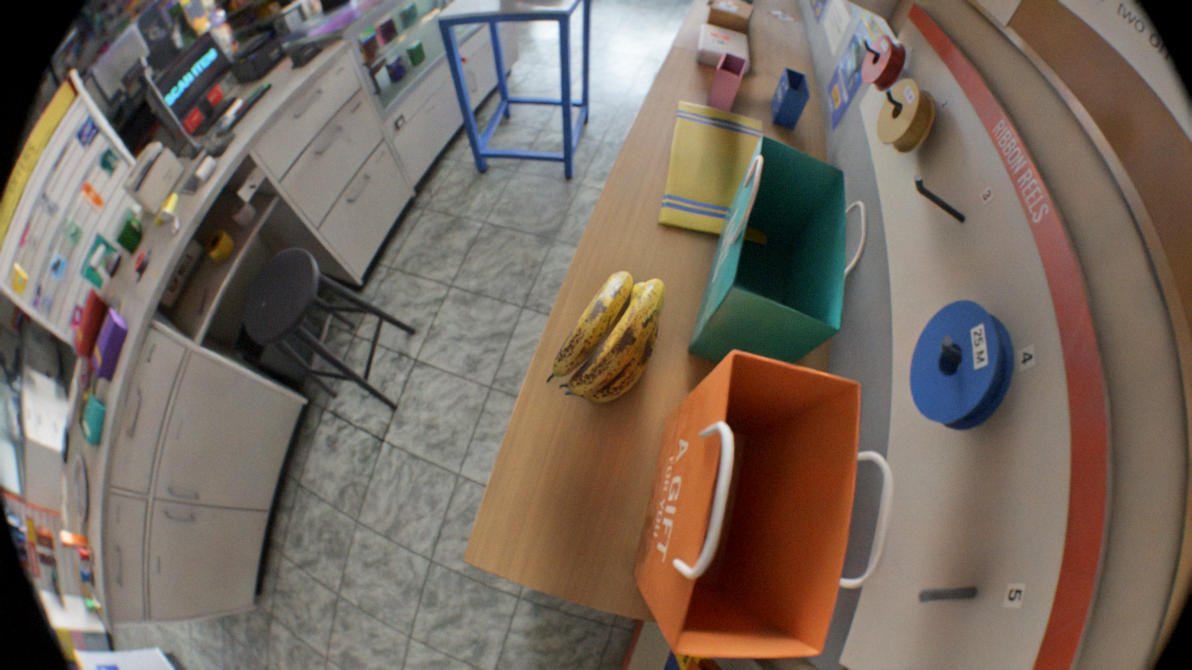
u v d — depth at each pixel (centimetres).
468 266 156.3
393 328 145.0
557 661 106.3
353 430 129.6
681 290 54.6
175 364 59.5
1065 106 11.1
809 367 51.7
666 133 66.4
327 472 122.7
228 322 117.9
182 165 63.0
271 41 71.2
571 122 144.3
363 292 149.9
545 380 49.1
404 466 126.9
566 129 146.4
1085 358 10.9
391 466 126.4
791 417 36.0
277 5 209.5
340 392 134.2
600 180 175.9
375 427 130.8
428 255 157.5
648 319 44.1
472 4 98.5
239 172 77.6
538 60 215.0
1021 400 16.6
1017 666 7.7
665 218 58.5
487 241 161.0
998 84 19.6
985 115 21.0
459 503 124.2
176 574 52.2
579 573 41.2
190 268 73.6
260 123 66.4
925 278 31.6
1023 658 7.6
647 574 32.9
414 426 132.3
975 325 19.2
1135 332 7.2
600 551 42.3
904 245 36.5
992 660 9.9
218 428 78.7
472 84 167.2
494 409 136.7
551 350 50.5
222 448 80.6
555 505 43.9
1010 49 16.0
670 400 49.1
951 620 15.4
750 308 36.4
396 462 127.1
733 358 26.5
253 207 83.3
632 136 65.5
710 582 41.1
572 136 152.9
